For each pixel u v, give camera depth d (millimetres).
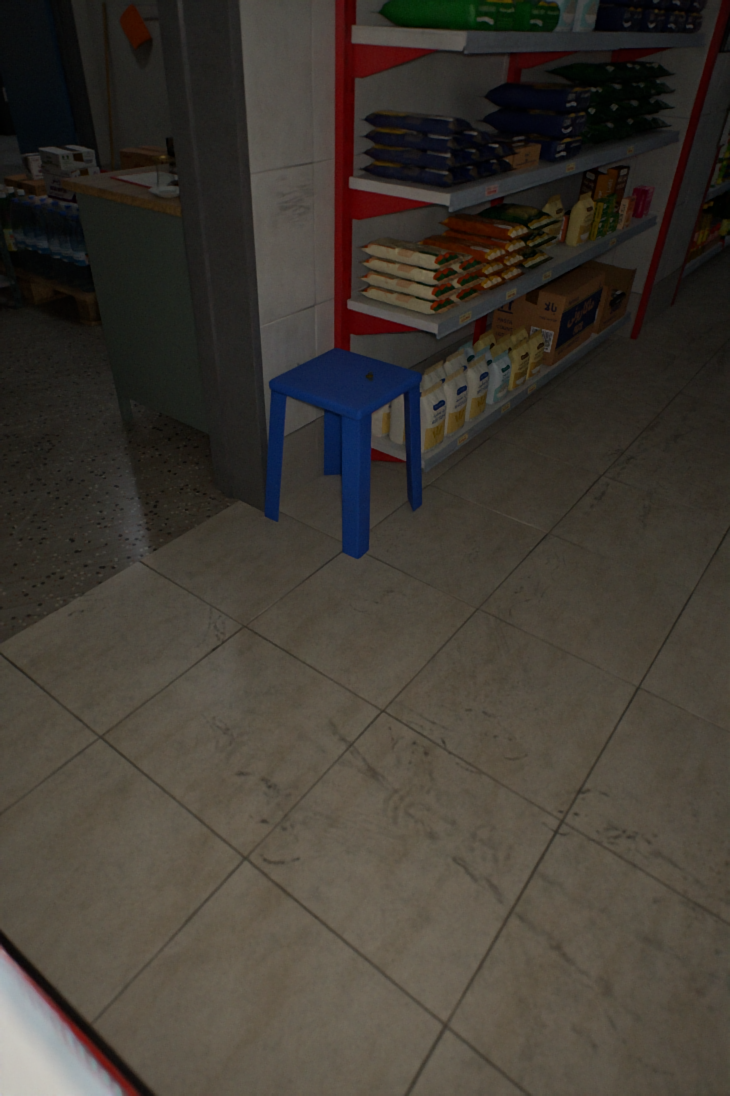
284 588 1735
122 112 5430
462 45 1397
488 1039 977
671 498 2116
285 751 1351
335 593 1726
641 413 2576
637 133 2550
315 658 1548
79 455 2223
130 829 1213
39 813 1233
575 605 1713
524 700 1468
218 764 1323
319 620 1647
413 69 1775
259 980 1029
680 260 3379
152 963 1043
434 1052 963
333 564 1817
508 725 1415
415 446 1898
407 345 2275
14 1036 256
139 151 3206
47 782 1283
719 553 1900
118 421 2414
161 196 1797
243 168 1460
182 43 1380
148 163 3168
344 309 1889
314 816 1242
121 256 1995
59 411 2462
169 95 1477
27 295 3342
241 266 1586
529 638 1617
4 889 1125
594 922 1109
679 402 2662
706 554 1895
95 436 2325
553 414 2550
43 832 1205
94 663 1518
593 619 1675
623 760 1355
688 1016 1007
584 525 1989
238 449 1926
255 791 1279
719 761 1359
